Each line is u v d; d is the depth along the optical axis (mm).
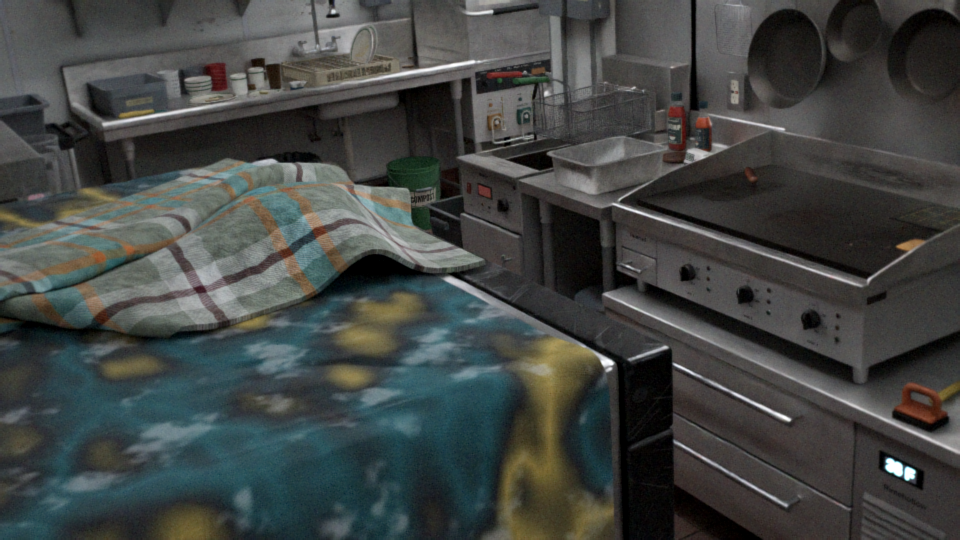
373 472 432
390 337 533
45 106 4782
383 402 462
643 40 4077
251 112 5339
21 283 582
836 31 3219
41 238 727
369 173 6606
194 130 5979
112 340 556
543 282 3762
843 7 3187
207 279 586
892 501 2483
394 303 576
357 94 5609
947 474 2328
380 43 6367
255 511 409
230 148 6112
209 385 496
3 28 5351
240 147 6141
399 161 6233
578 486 492
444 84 6270
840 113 3354
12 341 565
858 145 3324
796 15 3372
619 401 505
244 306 574
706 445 3023
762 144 3434
